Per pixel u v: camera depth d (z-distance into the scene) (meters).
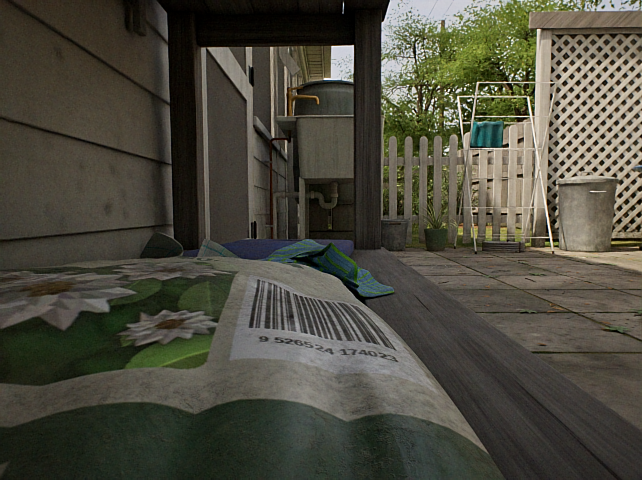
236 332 0.143
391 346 0.154
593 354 1.059
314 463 0.095
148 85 0.953
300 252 0.529
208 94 1.437
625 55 3.831
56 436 0.097
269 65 3.223
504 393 0.223
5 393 0.112
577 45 3.837
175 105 1.002
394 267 0.703
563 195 3.577
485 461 0.108
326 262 0.484
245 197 2.064
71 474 0.089
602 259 2.992
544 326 1.312
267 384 0.113
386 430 0.106
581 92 3.865
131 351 0.128
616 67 3.840
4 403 0.109
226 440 0.097
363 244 1.016
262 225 2.596
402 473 0.096
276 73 3.288
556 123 3.882
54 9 0.629
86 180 0.716
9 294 0.159
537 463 0.162
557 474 0.155
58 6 0.639
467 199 3.942
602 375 0.926
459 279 2.186
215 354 0.129
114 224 0.800
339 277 0.457
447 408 0.124
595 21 3.760
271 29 1.006
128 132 0.861
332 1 0.945
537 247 3.924
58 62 0.645
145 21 0.879
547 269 2.524
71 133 0.667
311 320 0.165
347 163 2.449
